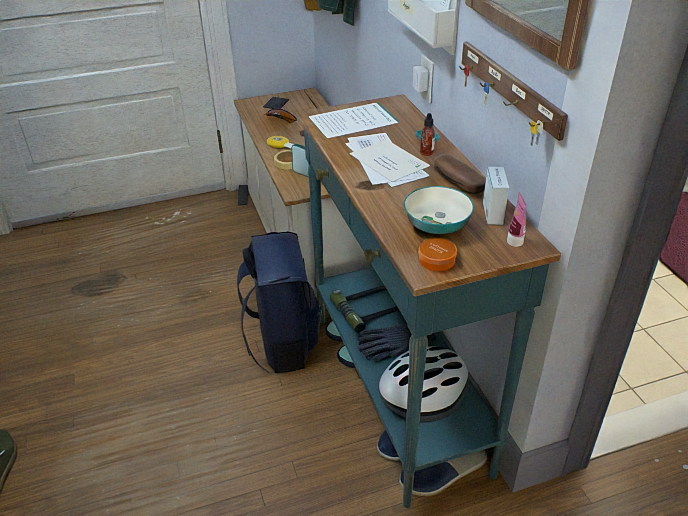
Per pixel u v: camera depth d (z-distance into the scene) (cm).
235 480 188.9
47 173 276.4
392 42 200.8
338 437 199.8
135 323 239.8
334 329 231.9
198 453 196.2
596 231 134.7
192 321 240.2
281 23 271.8
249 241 277.3
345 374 219.3
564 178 132.5
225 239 278.6
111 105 269.3
